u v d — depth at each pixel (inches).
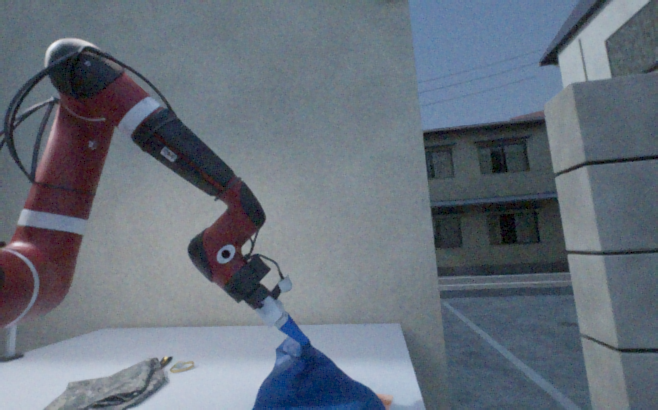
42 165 24.36
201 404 29.52
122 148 72.02
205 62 71.36
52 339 68.65
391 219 60.13
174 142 23.05
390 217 60.21
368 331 51.33
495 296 259.54
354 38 66.17
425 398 55.21
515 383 103.13
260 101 67.85
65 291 23.99
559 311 196.40
